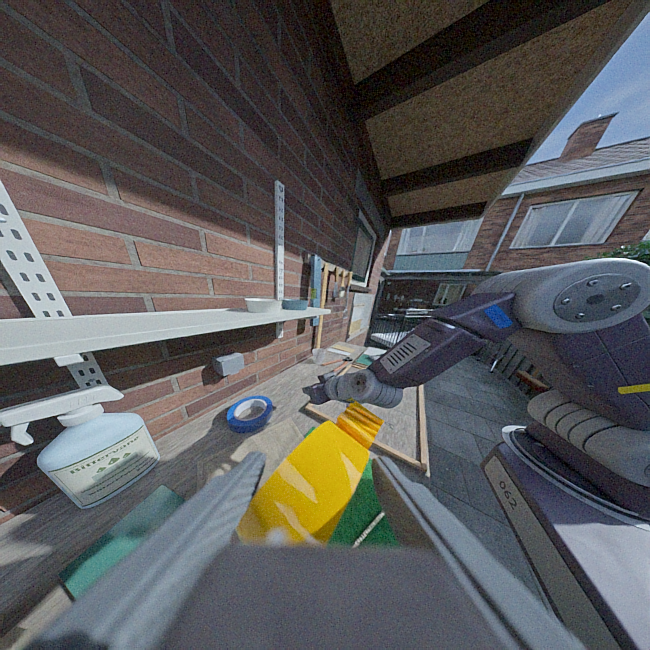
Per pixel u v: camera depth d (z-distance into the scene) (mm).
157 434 363
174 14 229
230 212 360
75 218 210
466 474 924
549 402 240
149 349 310
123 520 234
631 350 149
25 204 183
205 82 273
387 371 216
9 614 167
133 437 265
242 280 430
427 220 1375
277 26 336
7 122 165
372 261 1426
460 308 178
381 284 4188
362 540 232
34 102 173
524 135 708
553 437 257
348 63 525
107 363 270
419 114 656
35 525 227
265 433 396
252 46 311
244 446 359
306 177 513
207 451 344
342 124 584
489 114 639
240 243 398
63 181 197
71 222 209
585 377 166
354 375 262
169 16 227
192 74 259
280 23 339
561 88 550
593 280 126
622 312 132
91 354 246
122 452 255
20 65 163
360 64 526
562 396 235
